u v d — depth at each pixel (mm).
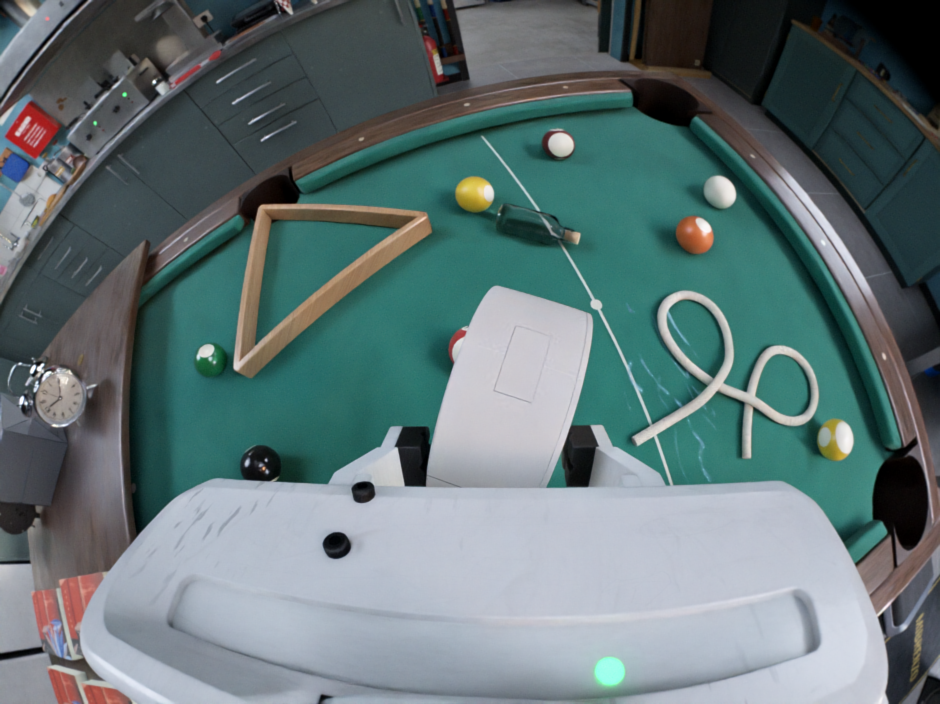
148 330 542
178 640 55
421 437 129
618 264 361
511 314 111
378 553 74
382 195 457
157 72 809
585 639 54
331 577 70
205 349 421
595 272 366
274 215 486
